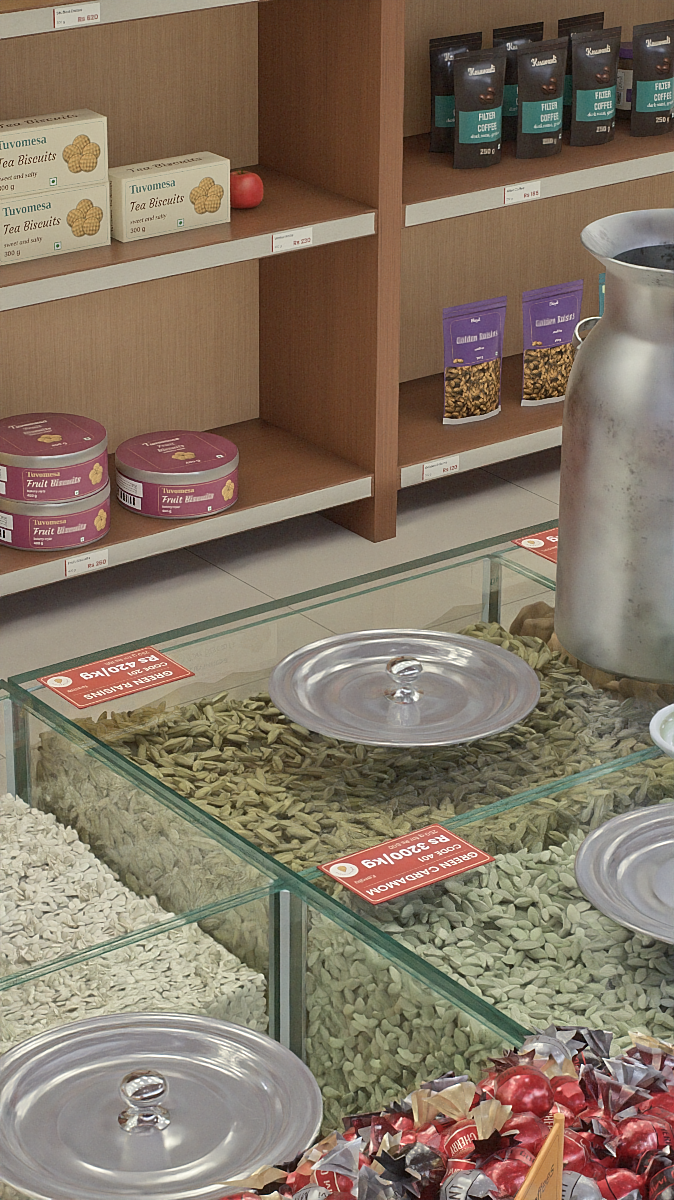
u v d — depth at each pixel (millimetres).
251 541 4588
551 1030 1332
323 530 4633
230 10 4464
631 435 1931
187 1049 1583
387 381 4487
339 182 4427
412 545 4578
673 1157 1167
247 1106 1539
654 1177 1154
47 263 4094
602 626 1997
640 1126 1186
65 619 4305
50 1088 1553
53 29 3911
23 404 4475
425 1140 1207
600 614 1995
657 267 2012
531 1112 1189
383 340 4454
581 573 1999
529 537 2245
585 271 5108
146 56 4399
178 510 4346
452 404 4727
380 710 1979
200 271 4596
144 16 3992
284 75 4477
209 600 4374
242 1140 1510
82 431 4270
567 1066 1289
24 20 3881
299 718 1947
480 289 4971
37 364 4466
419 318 4909
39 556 4218
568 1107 1246
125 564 4499
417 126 4766
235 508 4396
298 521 4667
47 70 4301
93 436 4251
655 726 1892
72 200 4117
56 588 4411
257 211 4345
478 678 2031
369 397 4498
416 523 4663
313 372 4607
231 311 4660
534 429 4723
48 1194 1448
